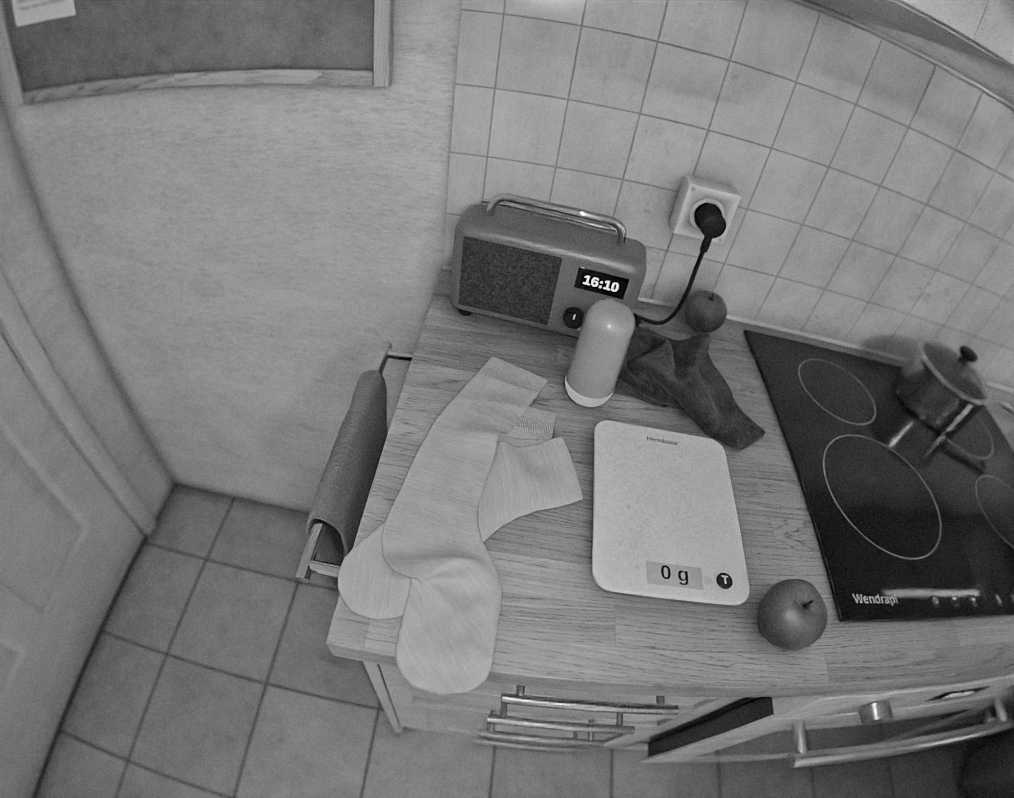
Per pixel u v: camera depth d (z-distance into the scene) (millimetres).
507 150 671
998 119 486
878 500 572
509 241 626
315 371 1047
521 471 542
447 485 530
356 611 427
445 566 441
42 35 525
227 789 933
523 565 480
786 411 670
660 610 459
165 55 573
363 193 748
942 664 419
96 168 721
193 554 1335
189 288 911
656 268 781
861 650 434
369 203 760
